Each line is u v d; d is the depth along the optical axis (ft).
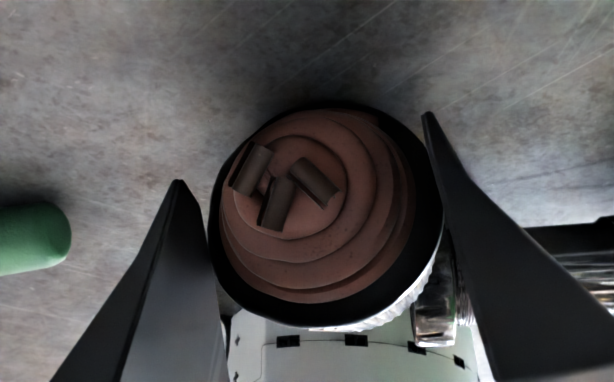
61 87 0.615
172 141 0.684
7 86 0.613
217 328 0.596
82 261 0.891
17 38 0.565
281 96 0.631
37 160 0.706
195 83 0.614
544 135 0.687
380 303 0.547
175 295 0.538
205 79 0.610
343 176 0.515
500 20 0.559
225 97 0.631
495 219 0.434
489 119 0.664
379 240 0.522
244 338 0.912
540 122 0.670
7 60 0.586
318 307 0.559
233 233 0.547
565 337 0.358
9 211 0.739
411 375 0.849
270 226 0.505
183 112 0.647
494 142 0.695
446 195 0.465
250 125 0.665
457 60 0.596
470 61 0.598
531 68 0.606
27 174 0.726
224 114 0.651
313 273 0.526
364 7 0.545
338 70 0.604
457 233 0.437
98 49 0.577
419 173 0.568
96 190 0.754
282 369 0.829
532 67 0.605
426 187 0.562
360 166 0.522
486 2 0.543
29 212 0.730
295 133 0.543
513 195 0.779
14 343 1.122
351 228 0.514
